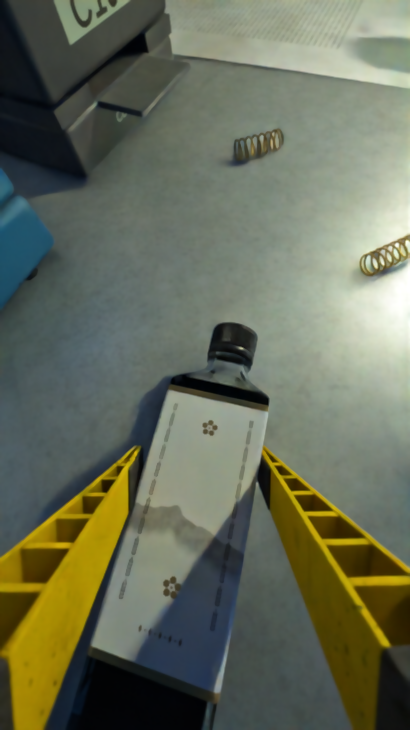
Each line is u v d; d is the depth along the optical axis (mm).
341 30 401
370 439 190
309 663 149
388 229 258
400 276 238
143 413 207
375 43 382
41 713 56
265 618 158
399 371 207
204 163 308
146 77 282
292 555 97
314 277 242
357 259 247
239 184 292
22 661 50
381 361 210
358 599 59
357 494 178
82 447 200
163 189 296
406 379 204
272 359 216
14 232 224
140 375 218
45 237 251
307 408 201
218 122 335
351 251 251
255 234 265
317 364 213
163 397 210
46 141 278
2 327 243
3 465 199
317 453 189
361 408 198
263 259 253
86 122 272
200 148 319
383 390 202
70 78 242
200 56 396
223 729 141
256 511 178
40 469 196
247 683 148
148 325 235
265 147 312
